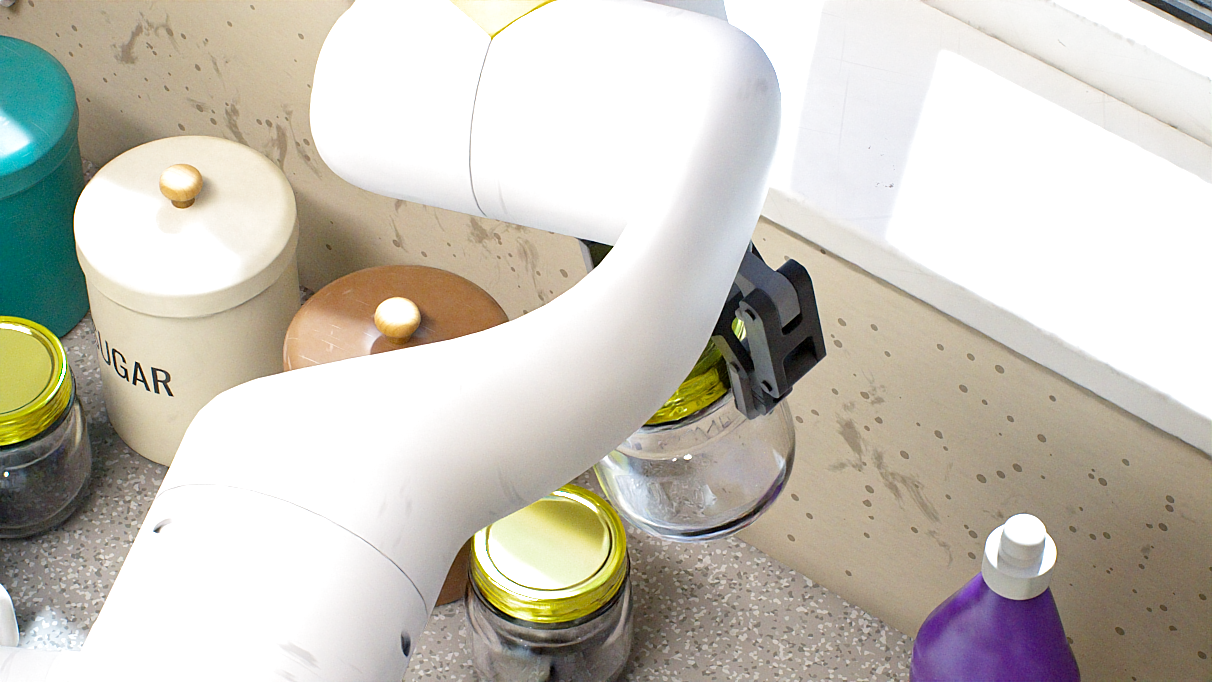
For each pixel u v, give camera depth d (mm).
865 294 1452
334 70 971
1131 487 1420
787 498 1593
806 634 1584
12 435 1549
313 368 896
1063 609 1508
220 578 859
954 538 1527
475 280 1644
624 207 951
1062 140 1433
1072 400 1408
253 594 856
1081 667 1528
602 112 943
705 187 928
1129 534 1442
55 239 1653
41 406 1549
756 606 1595
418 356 892
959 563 1537
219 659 846
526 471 915
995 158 1425
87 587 1596
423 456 891
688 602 1596
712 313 947
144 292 1543
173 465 901
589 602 1485
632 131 941
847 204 1404
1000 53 1470
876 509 1552
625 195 948
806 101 1447
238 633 850
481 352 894
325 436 881
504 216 980
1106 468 1422
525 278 1615
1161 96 1437
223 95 1683
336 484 876
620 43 949
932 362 1453
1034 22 1459
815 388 1521
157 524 883
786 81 1455
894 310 1446
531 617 1486
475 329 1521
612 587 1495
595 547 1499
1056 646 1379
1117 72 1446
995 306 1369
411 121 963
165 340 1569
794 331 1146
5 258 1639
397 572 881
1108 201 1408
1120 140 1434
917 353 1456
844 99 1448
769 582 1605
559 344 899
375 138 970
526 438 906
